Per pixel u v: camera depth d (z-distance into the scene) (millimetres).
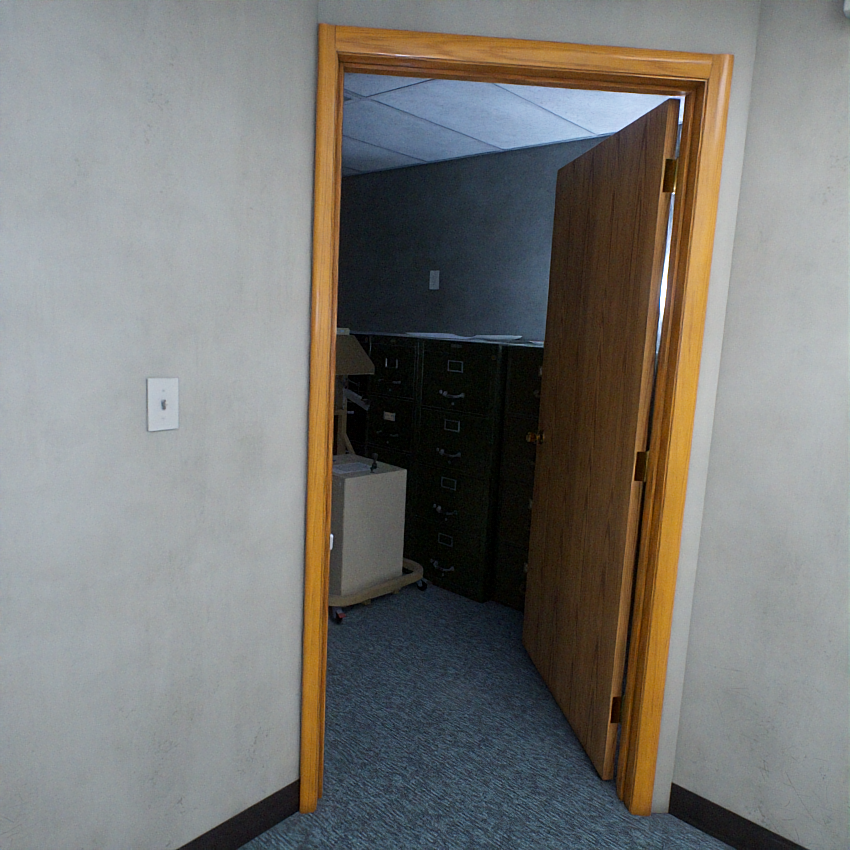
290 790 1903
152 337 1431
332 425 1829
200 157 1456
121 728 1500
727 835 1890
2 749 1321
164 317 1445
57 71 1232
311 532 1806
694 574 1897
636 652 1976
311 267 1714
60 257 1278
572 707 2388
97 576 1414
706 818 1927
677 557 1872
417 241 4555
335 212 1745
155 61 1358
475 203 4210
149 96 1359
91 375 1349
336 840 1837
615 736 2103
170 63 1381
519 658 2896
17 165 1205
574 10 1656
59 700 1390
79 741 1433
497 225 4112
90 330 1336
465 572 3490
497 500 3412
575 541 2405
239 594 1687
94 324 1340
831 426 1645
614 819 1969
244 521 1668
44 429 1298
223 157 1496
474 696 2583
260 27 1519
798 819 1765
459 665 2811
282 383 1697
